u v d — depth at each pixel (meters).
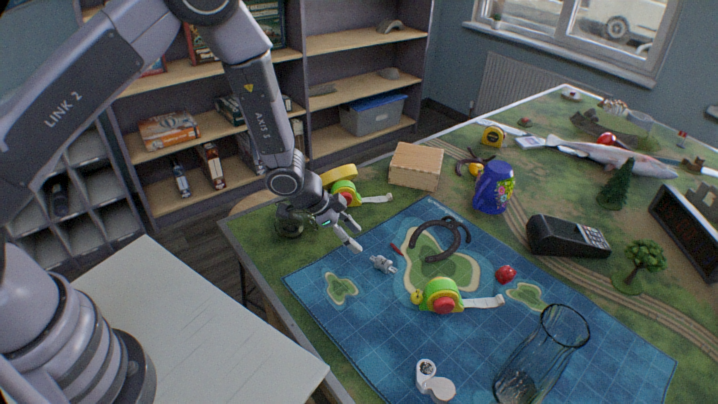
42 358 0.337
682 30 1.805
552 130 1.352
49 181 1.805
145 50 0.316
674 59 1.904
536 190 1.028
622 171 0.928
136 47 0.309
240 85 0.420
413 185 1.000
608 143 1.226
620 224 0.924
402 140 3.096
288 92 2.424
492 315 0.685
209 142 2.084
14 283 0.316
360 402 0.549
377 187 1.001
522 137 1.264
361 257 0.787
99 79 0.299
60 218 1.614
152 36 0.314
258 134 0.471
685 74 1.885
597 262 0.809
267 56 0.414
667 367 0.593
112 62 0.300
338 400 0.560
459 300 0.674
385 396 0.554
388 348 0.622
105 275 0.682
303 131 2.462
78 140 1.723
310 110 2.341
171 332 0.598
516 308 0.699
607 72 2.254
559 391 0.566
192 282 0.687
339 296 0.704
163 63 1.749
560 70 2.506
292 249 0.800
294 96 2.376
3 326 0.301
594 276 0.775
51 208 1.666
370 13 2.650
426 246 0.824
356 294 0.709
